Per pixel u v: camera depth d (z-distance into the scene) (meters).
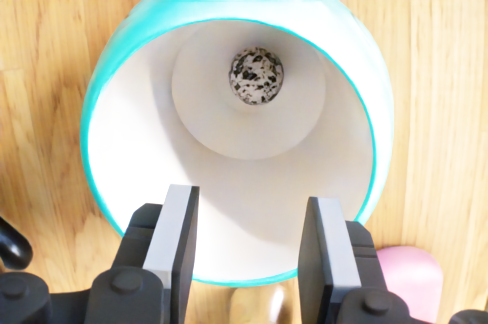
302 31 0.165
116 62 0.173
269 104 0.282
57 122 0.302
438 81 0.274
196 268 0.207
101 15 0.276
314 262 0.110
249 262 0.215
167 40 0.233
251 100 0.247
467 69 0.270
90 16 0.277
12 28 0.282
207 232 0.236
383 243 0.315
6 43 0.286
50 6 0.276
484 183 0.294
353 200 0.202
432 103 0.279
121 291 0.085
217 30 0.260
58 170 0.314
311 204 0.123
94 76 0.182
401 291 0.291
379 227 0.311
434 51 0.268
